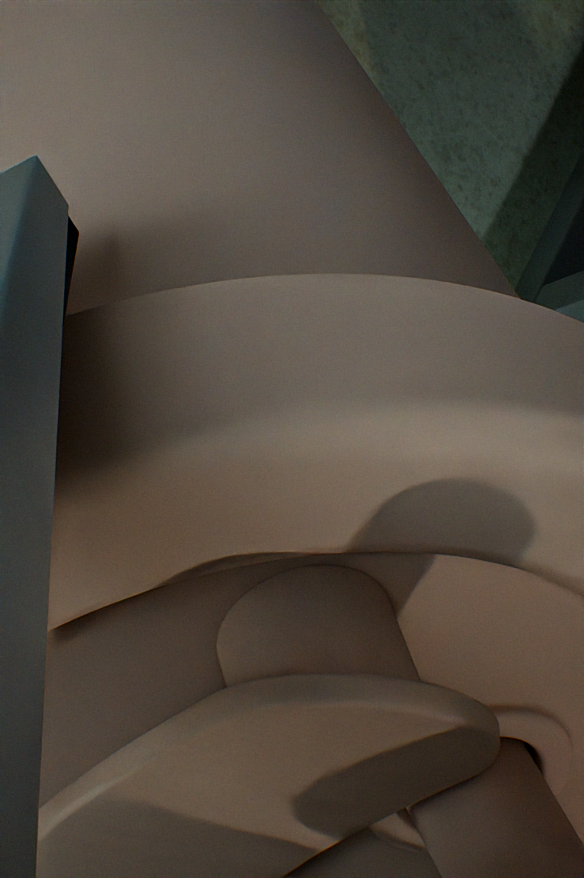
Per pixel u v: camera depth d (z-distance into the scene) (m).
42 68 0.146
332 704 0.104
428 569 0.119
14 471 0.079
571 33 1.086
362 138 0.148
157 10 0.154
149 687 0.119
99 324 0.110
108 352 0.108
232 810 0.119
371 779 0.115
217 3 0.158
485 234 1.004
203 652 0.118
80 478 0.102
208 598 0.115
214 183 0.132
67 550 0.104
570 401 0.112
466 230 0.149
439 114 1.005
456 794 0.128
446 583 0.120
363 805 0.119
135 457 0.102
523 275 0.995
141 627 0.116
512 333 0.115
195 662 0.119
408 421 0.106
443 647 0.124
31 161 0.109
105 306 0.110
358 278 0.114
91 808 0.117
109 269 0.124
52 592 0.106
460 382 0.108
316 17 0.173
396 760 0.112
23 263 0.096
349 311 0.111
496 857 0.123
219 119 0.140
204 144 0.137
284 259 0.125
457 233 0.144
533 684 0.129
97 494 0.102
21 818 0.062
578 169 1.037
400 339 0.110
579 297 0.930
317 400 0.105
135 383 0.106
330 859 0.136
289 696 0.104
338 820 0.121
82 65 0.146
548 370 0.113
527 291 0.978
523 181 1.032
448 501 0.109
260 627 0.113
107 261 0.125
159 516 0.104
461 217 0.153
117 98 0.141
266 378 0.106
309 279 0.113
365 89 0.163
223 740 0.108
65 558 0.104
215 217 0.129
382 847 0.137
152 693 0.120
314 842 0.125
